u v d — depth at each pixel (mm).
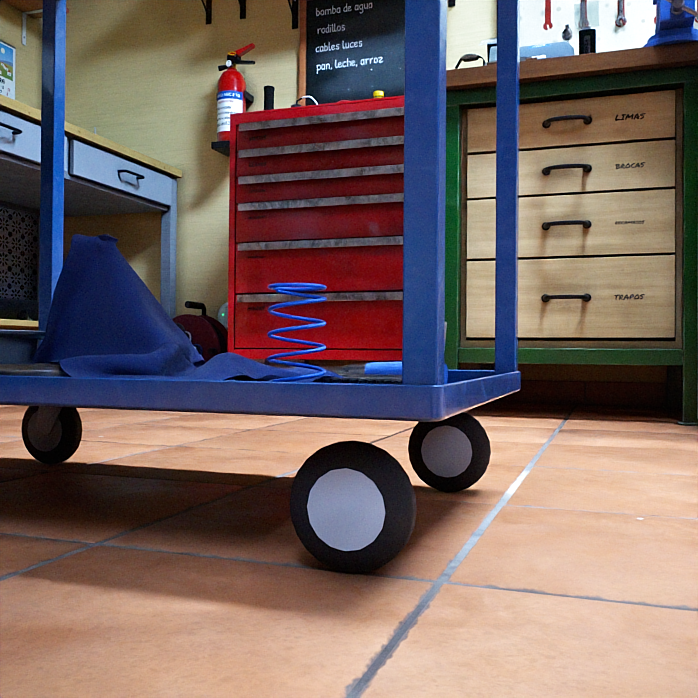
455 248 1999
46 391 622
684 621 483
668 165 1853
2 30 3073
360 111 2247
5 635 450
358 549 569
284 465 1124
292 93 2892
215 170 2997
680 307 1856
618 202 1889
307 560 616
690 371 1808
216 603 510
